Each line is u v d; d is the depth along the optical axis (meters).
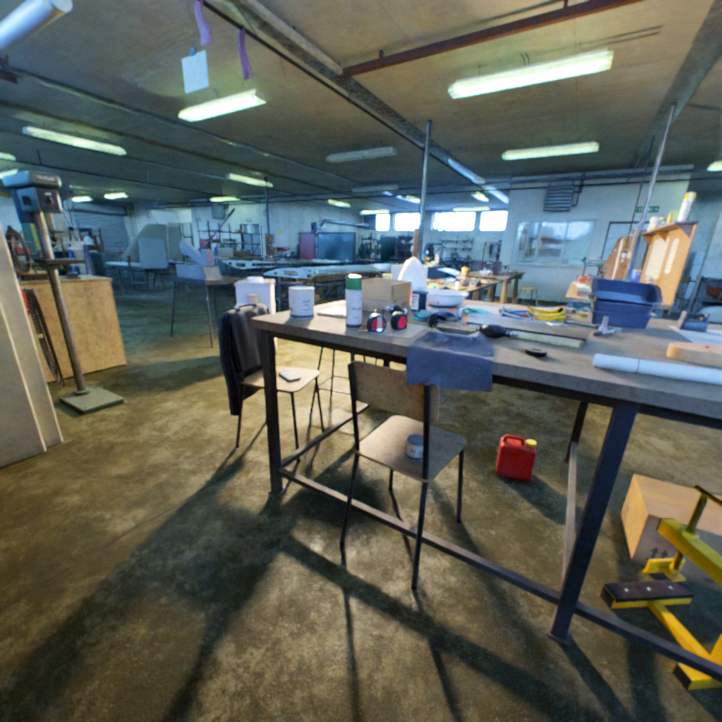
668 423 2.684
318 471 1.977
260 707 0.958
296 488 1.832
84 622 1.158
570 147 5.992
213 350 4.171
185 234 18.472
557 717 0.957
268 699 0.976
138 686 0.995
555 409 2.866
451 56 3.676
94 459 2.022
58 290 2.516
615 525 1.648
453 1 2.842
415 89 4.408
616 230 11.760
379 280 1.992
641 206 8.135
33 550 1.419
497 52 3.564
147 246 7.831
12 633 1.119
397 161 8.070
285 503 1.723
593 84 4.162
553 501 1.795
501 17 3.035
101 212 17.527
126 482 1.837
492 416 2.709
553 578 1.368
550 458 2.174
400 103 4.874
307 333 1.348
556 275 9.386
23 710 0.937
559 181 8.819
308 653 1.089
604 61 3.304
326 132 6.173
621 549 1.513
